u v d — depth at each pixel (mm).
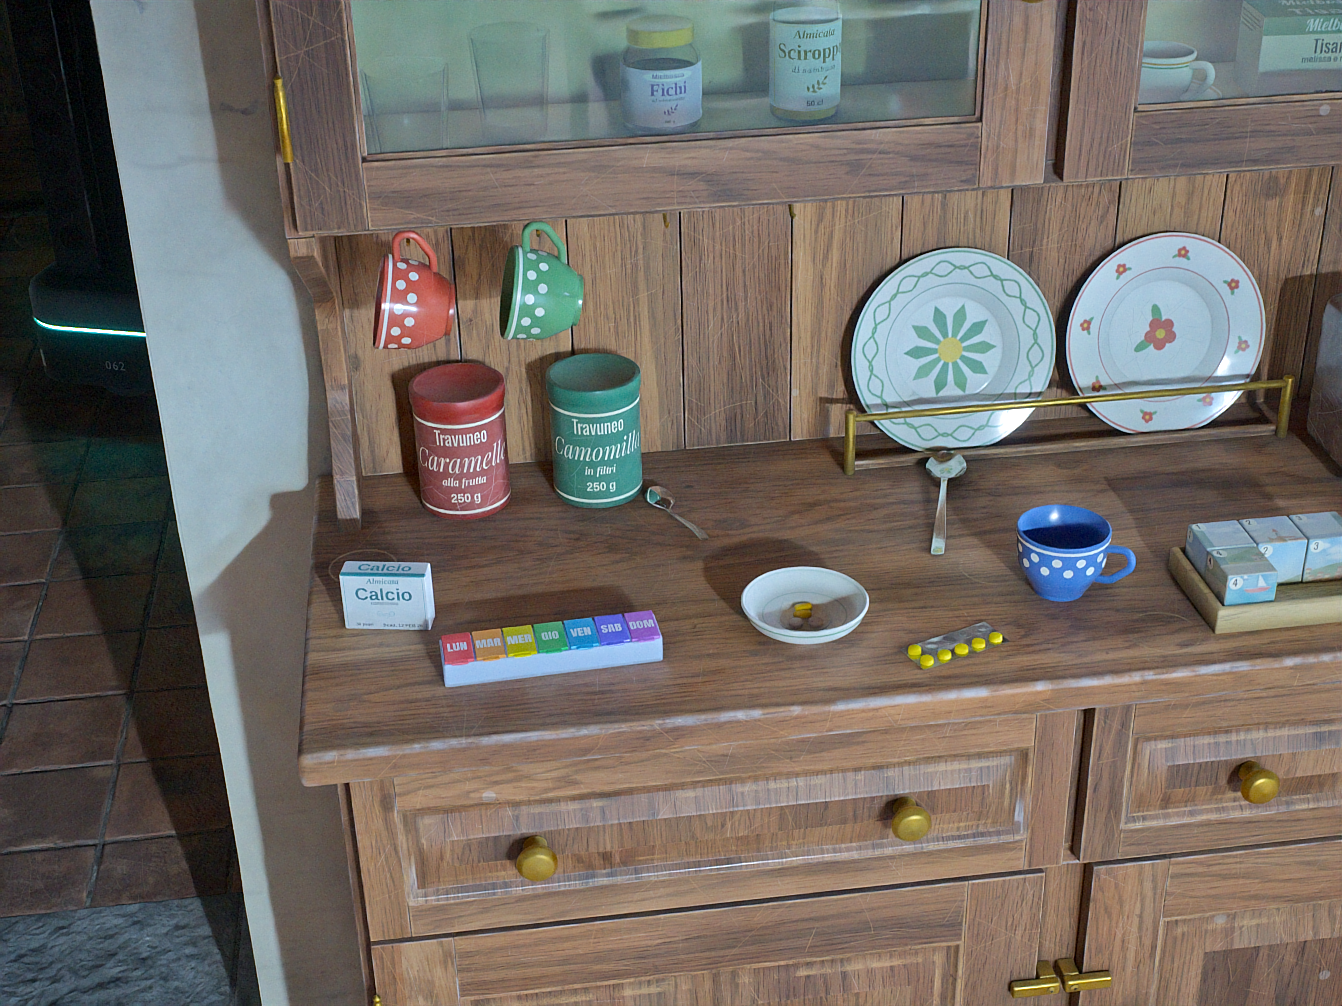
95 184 4072
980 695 1526
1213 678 1549
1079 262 1870
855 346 1849
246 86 1695
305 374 1839
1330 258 1907
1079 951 1712
